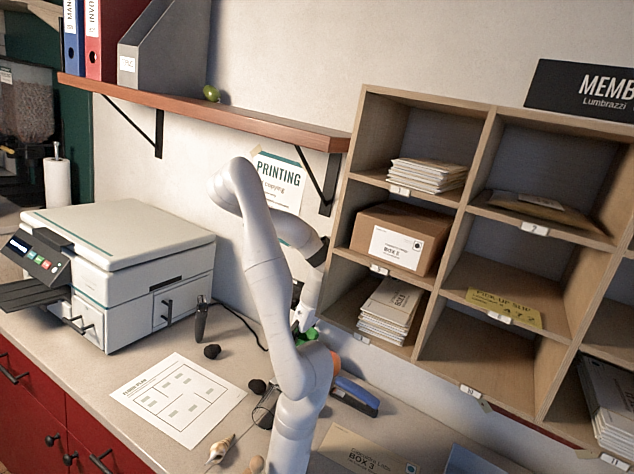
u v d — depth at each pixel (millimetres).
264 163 1207
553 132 787
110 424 855
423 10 885
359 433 961
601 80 735
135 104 1467
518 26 798
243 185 753
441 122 907
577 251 776
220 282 1425
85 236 1066
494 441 1007
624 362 561
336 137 764
